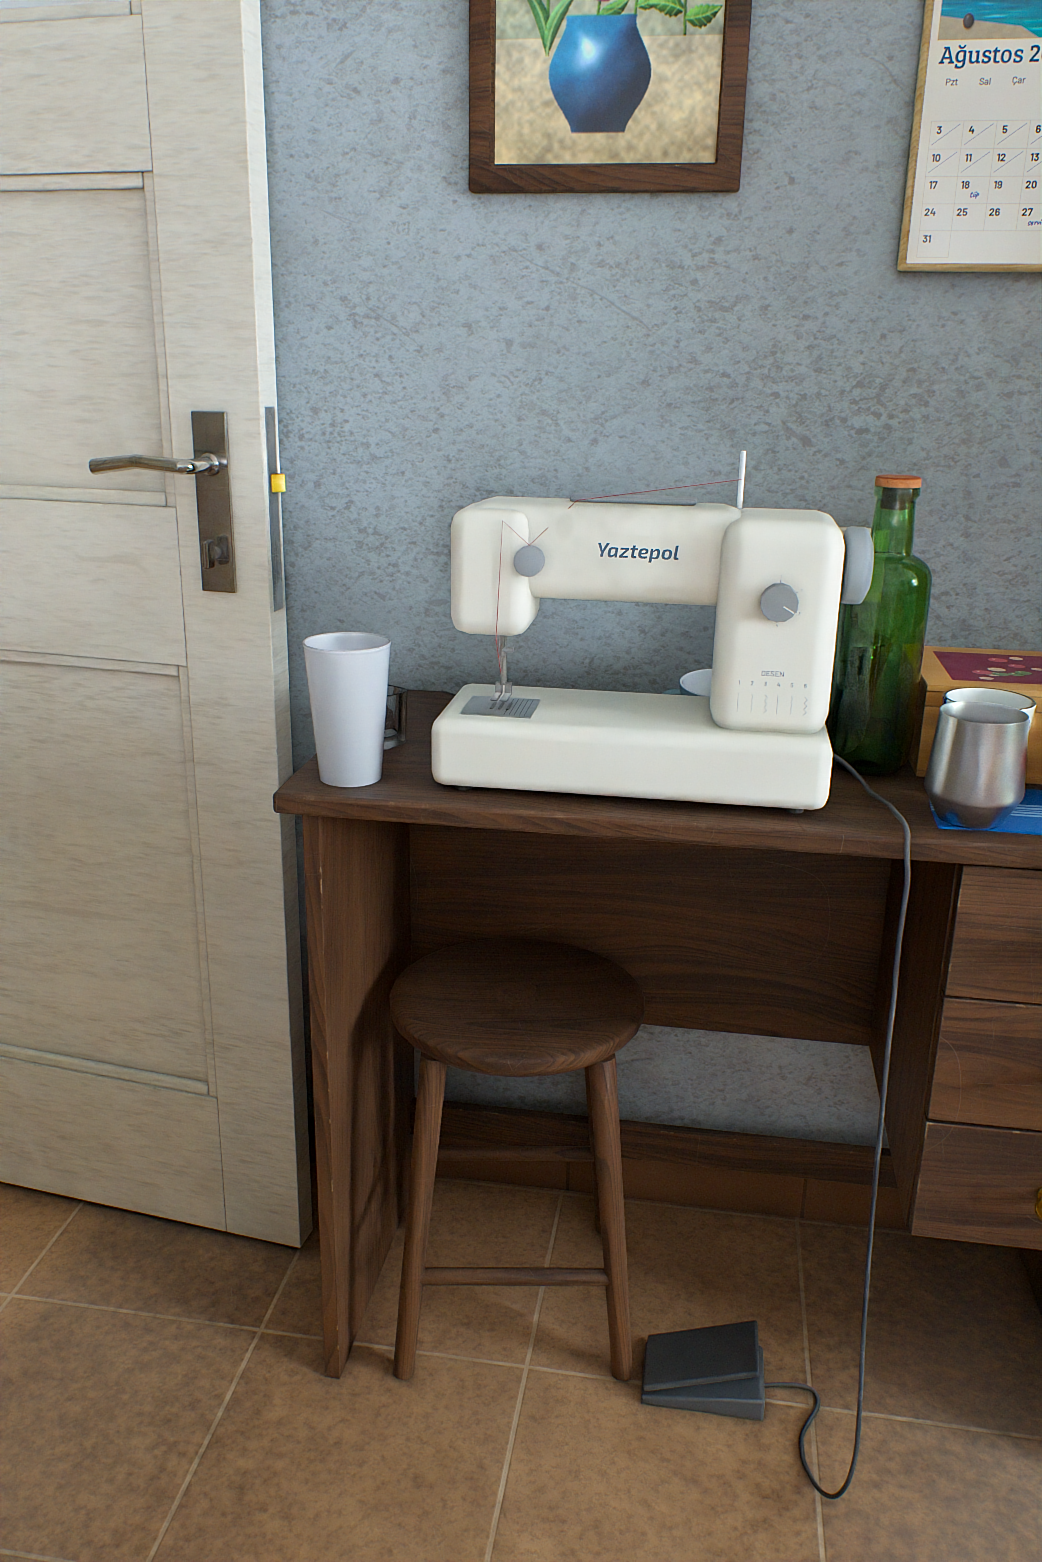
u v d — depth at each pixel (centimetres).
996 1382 148.3
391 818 120.1
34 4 127.8
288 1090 159.3
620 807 118.9
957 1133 122.5
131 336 135.5
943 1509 131.8
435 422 150.2
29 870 162.1
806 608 112.3
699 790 117.3
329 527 156.4
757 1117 172.7
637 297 142.1
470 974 151.0
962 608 147.0
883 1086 118.1
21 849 161.4
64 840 159.0
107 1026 166.4
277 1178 164.3
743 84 132.1
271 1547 126.4
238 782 147.3
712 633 152.7
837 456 143.9
